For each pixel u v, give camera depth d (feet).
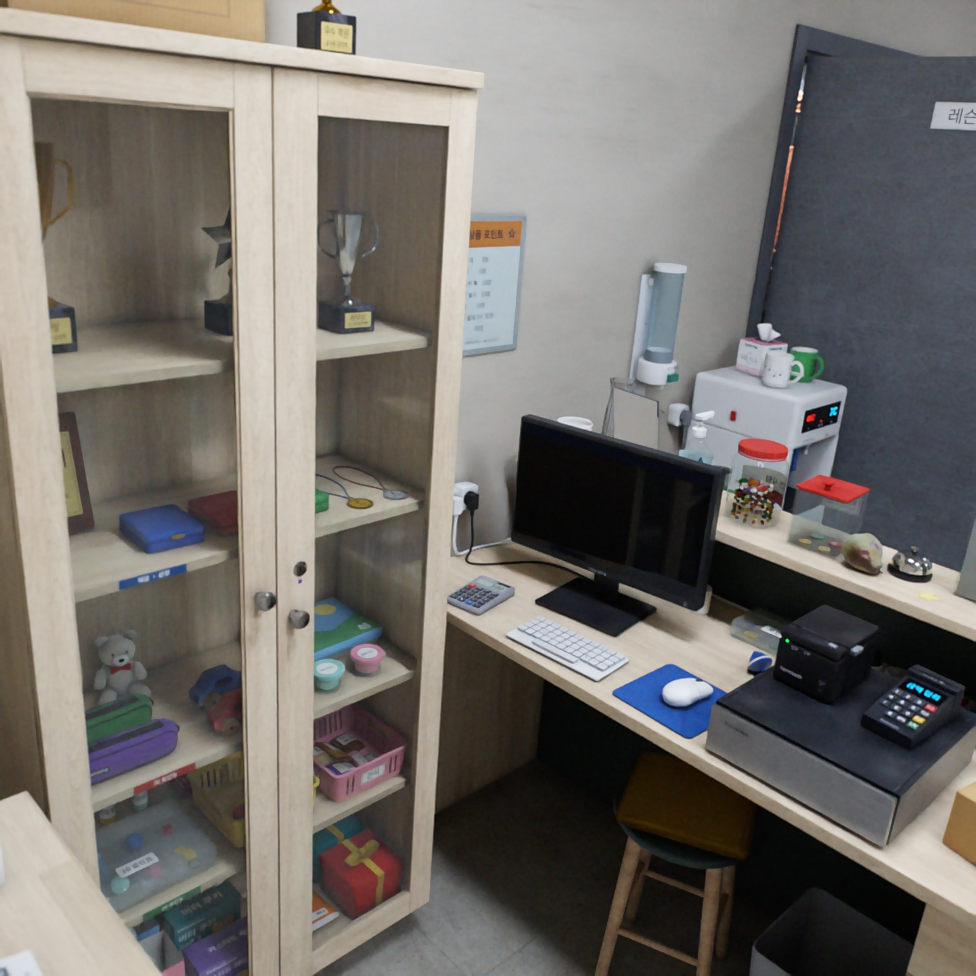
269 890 5.992
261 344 4.792
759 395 9.101
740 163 9.297
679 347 9.503
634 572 6.788
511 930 7.368
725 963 7.212
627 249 8.483
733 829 6.264
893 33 10.597
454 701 8.277
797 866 7.431
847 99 9.325
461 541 8.095
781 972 5.886
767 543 6.485
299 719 5.737
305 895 6.240
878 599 5.899
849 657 5.462
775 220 9.970
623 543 6.792
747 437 9.294
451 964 7.027
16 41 3.653
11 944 3.522
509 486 8.319
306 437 5.156
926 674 5.473
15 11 3.588
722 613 7.191
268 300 4.746
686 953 6.582
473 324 7.418
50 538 4.328
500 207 7.276
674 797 6.525
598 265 8.273
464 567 7.637
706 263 9.398
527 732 9.206
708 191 9.068
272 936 6.137
